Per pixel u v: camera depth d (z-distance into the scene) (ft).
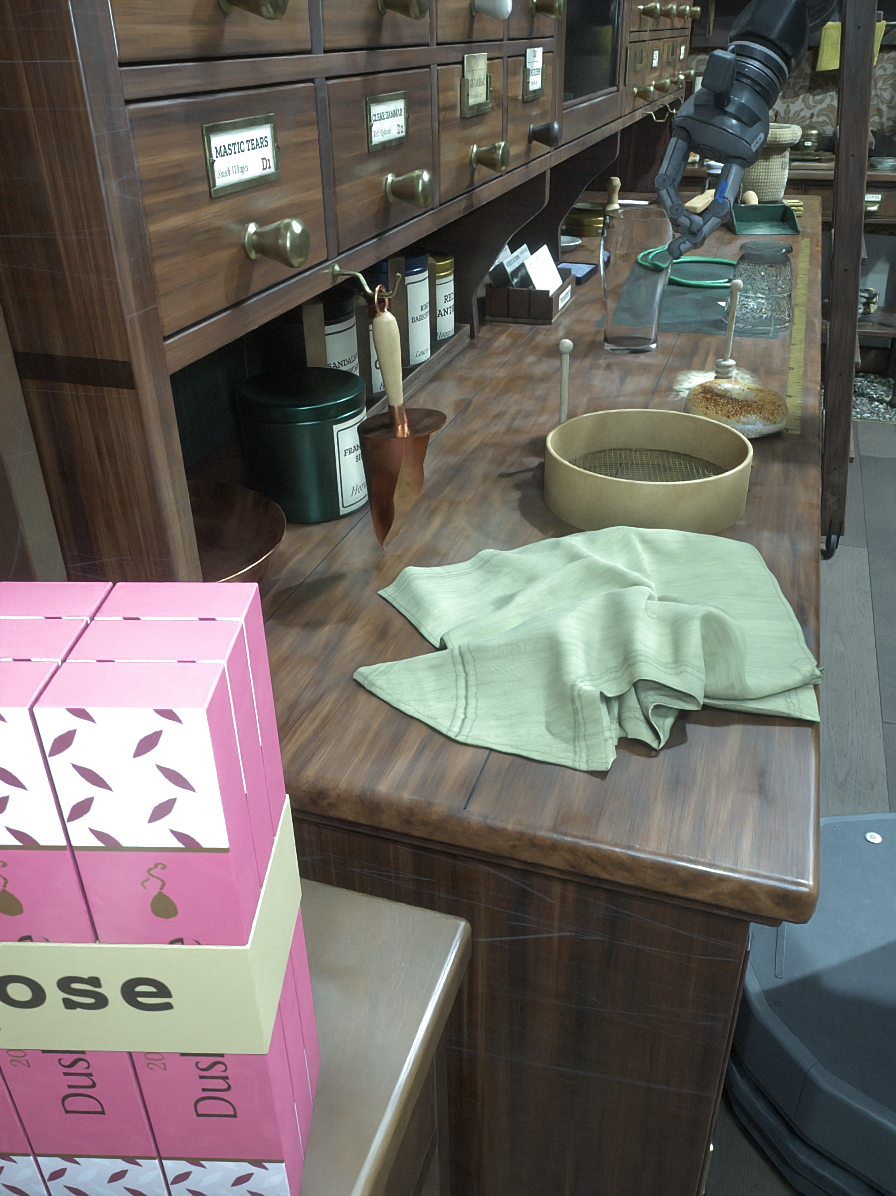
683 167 2.774
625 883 1.561
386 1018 1.424
